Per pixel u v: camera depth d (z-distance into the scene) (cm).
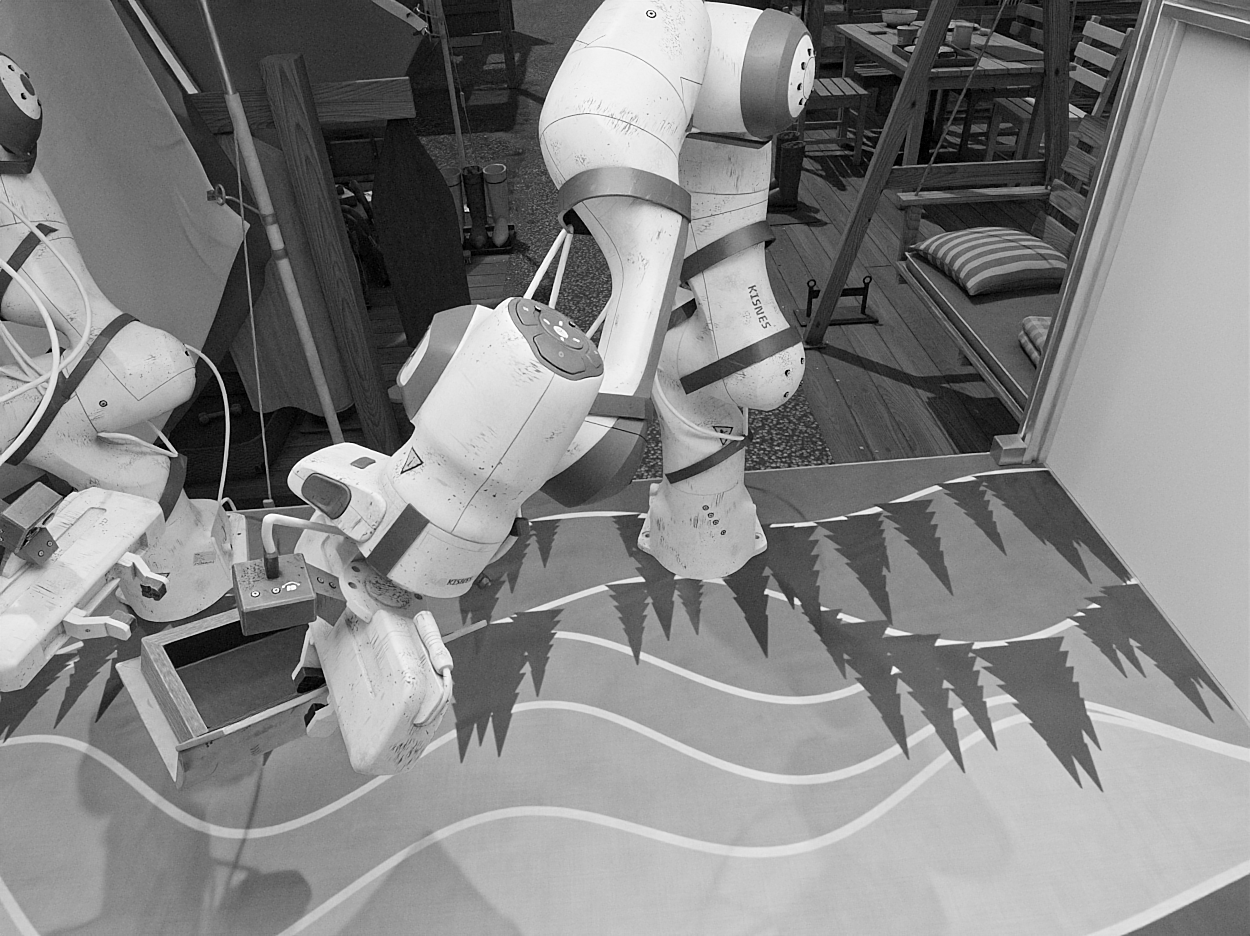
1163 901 74.9
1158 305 100.1
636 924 76.0
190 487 272.2
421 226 234.6
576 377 45.6
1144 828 80.7
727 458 102.1
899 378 307.0
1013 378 209.1
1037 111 420.3
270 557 46.9
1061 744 89.0
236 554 119.2
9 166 86.6
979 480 126.7
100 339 91.7
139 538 73.0
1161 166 97.3
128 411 94.7
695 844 82.1
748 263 87.1
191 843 84.2
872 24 514.5
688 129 72.6
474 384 44.9
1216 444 92.1
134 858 83.0
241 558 118.4
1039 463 129.4
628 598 110.0
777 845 81.6
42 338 238.0
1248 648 89.3
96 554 68.4
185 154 190.0
